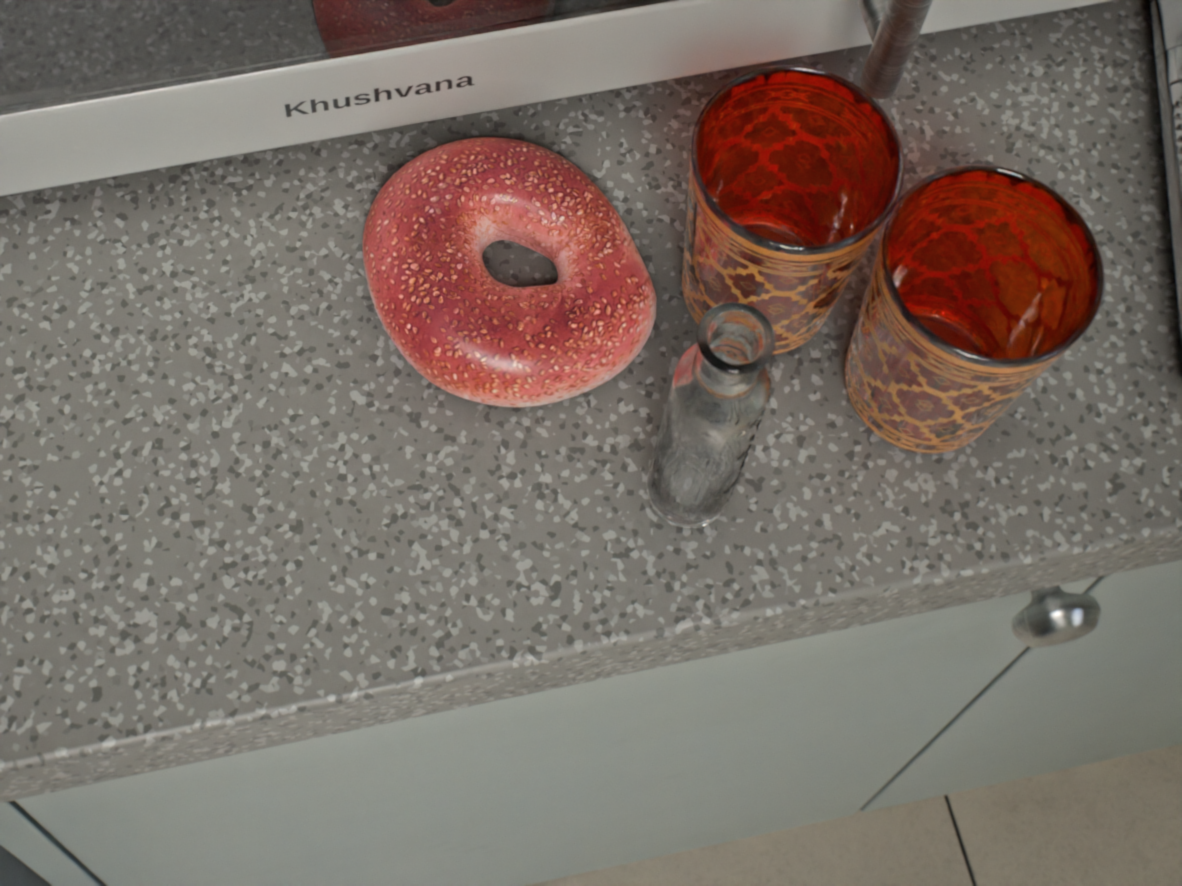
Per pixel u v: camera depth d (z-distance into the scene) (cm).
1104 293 59.5
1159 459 56.6
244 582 54.8
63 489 56.3
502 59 58.5
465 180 58.6
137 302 59.4
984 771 118.4
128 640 54.0
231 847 89.8
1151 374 58.1
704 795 104.6
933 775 115.5
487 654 53.7
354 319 59.1
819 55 64.1
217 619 54.3
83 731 52.7
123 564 55.1
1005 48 64.2
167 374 58.2
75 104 56.0
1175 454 56.7
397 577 54.9
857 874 136.0
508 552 55.3
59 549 55.3
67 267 60.1
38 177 59.0
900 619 76.2
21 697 53.2
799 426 57.2
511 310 56.6
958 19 62.1
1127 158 62.0
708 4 58.1
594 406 57.6
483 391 56.2
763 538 55.4
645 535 55.5
